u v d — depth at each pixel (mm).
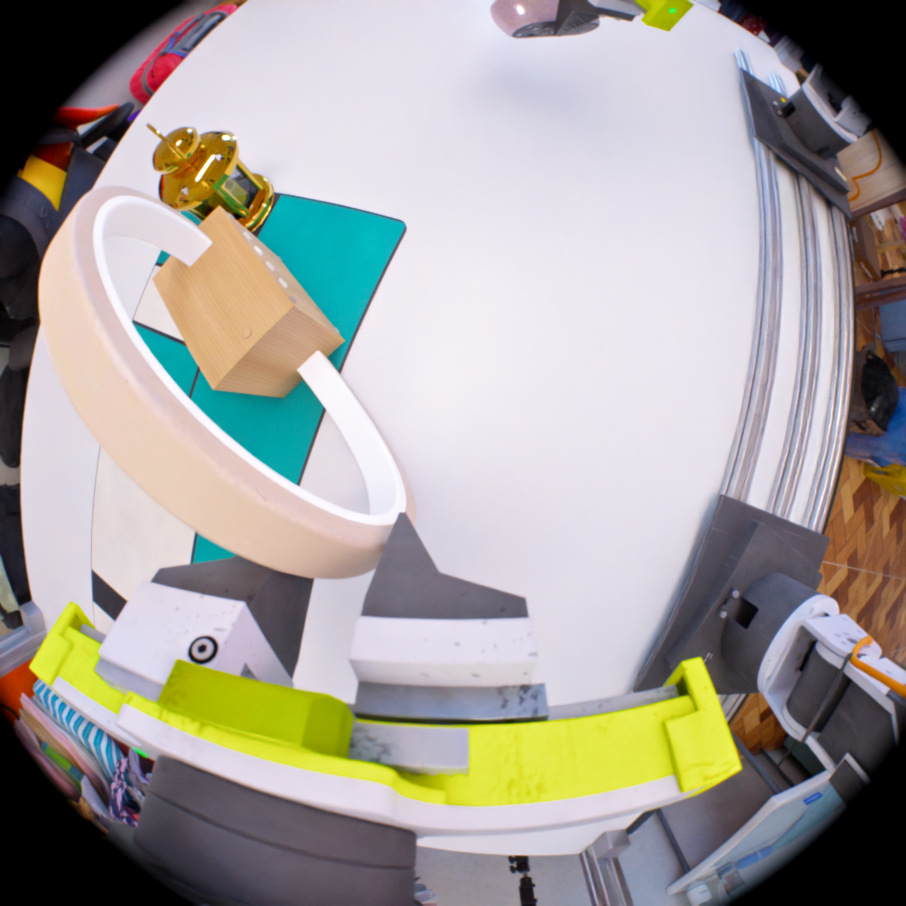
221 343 180
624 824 321
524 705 67
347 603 292
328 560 103
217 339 179
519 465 284
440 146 264
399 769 51
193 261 175
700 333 276
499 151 265
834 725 100
